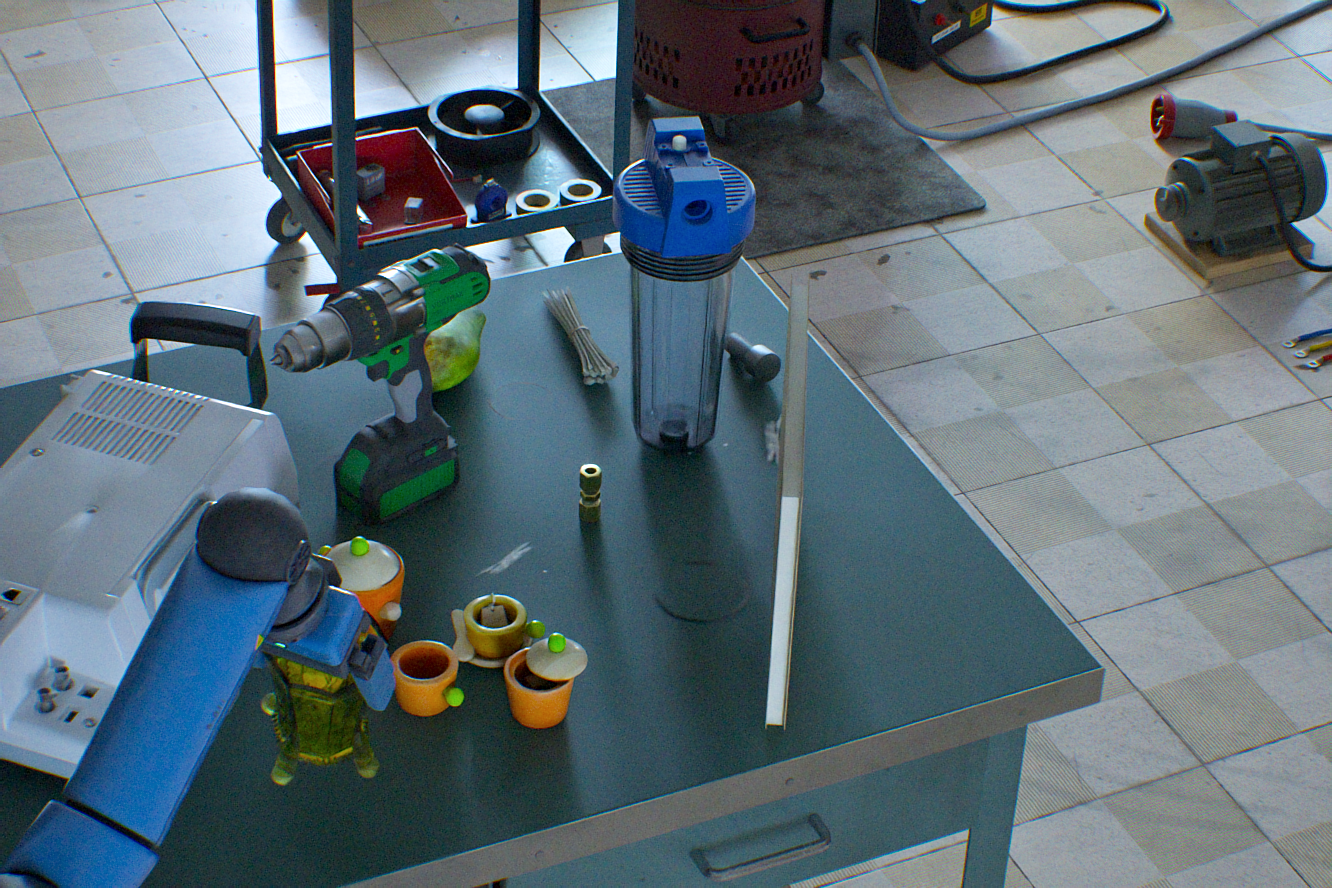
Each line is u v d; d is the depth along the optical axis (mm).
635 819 2308
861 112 4867
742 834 2418
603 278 2927
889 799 2475
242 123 4780
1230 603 3836
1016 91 4968
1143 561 3904
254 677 2406
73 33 5025
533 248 4491
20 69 4913
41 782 2289
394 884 2231
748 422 2732
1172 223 4587
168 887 2200
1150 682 3697
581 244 4367
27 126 4753
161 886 2200
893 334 4332
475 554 2553
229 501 1953
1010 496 4013
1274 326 4394
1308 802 3519
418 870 2234
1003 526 3956
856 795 2453
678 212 2489
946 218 4612
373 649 2095
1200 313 4415
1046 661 2462
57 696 2276
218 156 4689
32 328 4263
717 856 2419
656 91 4743
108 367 2767
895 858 3418
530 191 4331
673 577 2537
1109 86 4999
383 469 2557
